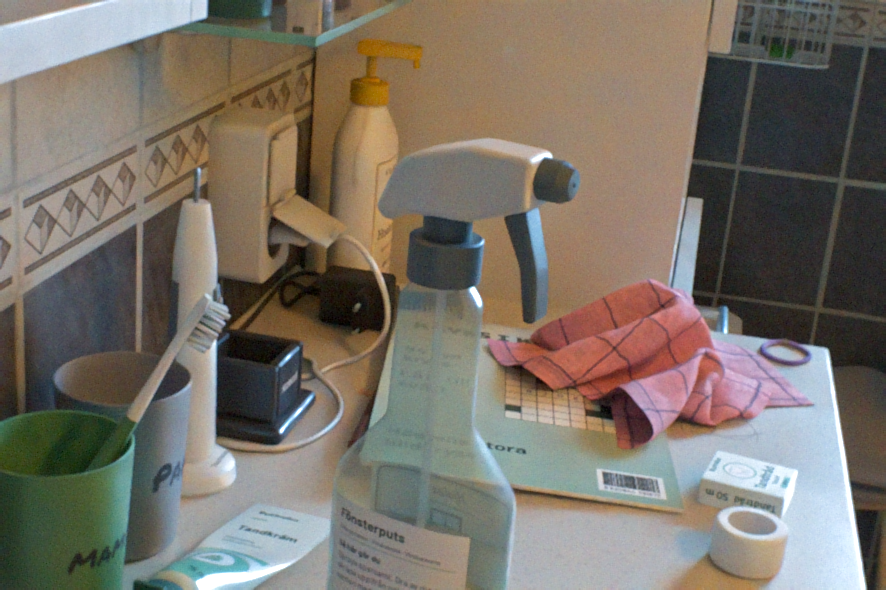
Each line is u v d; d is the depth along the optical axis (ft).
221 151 3.134
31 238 2.356
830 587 2.493
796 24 6.375
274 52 3.502
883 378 6.721
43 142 2.347
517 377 3.233
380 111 3.541
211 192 3.171
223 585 2.184
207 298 2.059
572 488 2.728
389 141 3.551
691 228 4.724
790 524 2.711
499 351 3.359
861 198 6.562
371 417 2.908
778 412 3.242
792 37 6.398
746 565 2.481
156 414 2.276
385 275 3.523
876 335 6.752
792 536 2.665
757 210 6.684
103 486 2.041
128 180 2.722
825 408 3.290
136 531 2.347
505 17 3.698
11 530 2.032
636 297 3.363
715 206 6.722
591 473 2.804
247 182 3.144
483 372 3.232
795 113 6.503
